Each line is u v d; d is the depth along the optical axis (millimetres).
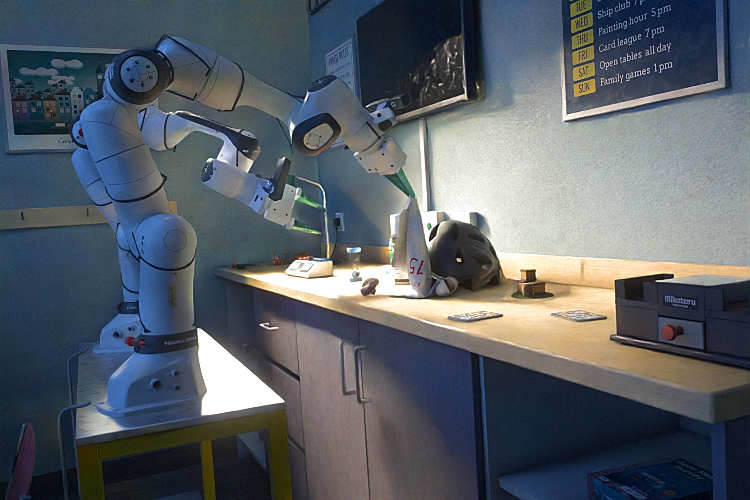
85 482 1190
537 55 1755
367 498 1691
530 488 1163
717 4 1261
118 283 2906
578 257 1651
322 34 3084
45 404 2799
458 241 1666
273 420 1323
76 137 1857
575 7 1595
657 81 1399
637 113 1473
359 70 2590
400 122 2372
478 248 1672
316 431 2009
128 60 1267
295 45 3211
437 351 1306
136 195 1346
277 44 3173
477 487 1216
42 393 2792
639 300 963
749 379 766
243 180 1851
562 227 1723
